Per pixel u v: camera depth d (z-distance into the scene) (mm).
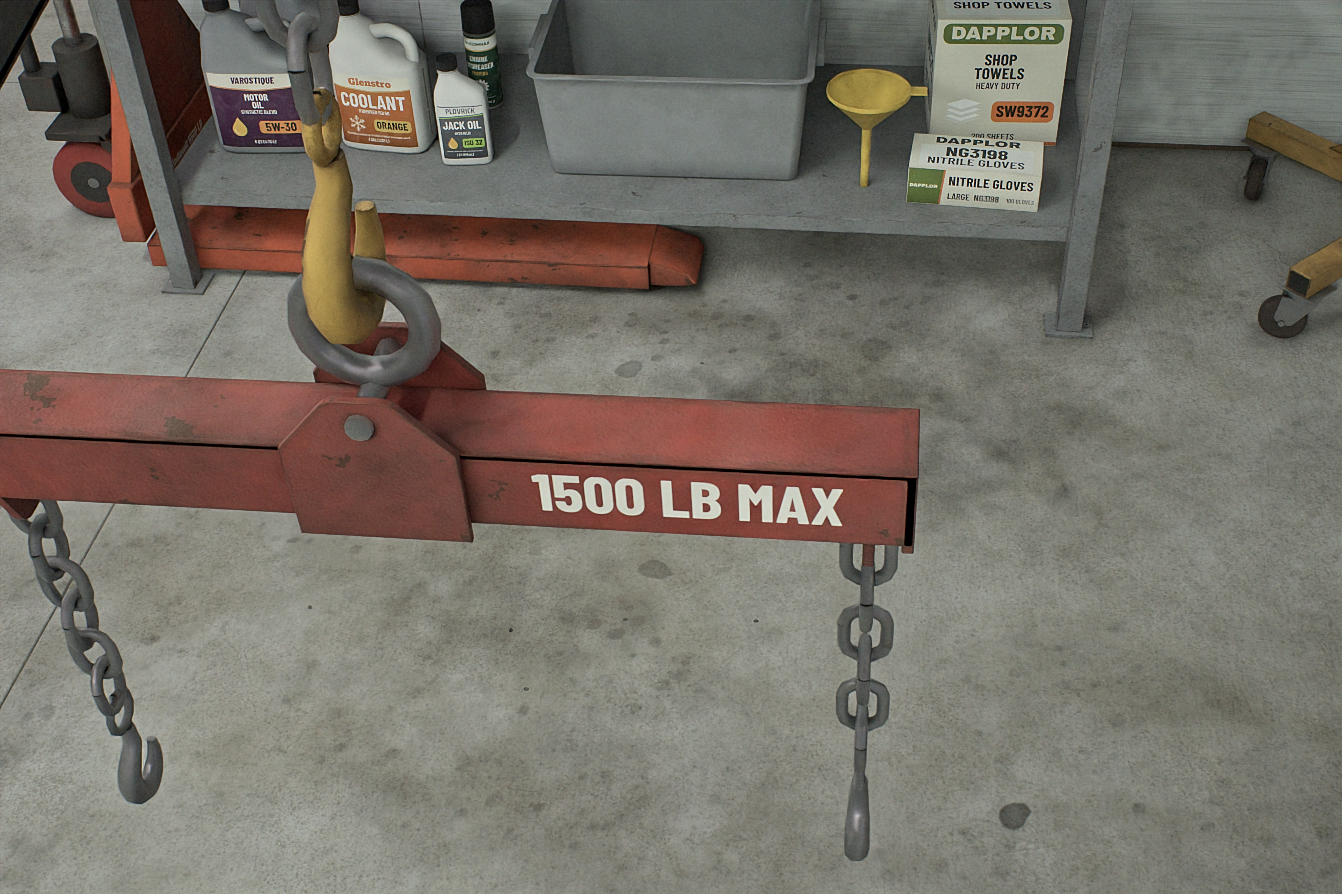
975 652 2435
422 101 3136
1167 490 2687
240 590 2587
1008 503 2677
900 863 2161
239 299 3189
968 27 2989
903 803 2234
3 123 3750
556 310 3125
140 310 3173
